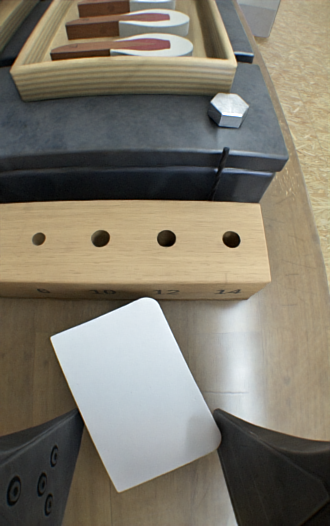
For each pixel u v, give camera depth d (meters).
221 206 0.135
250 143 0.127
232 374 0.143
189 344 0.147
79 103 0.130
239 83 0.144
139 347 0.120
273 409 0.138
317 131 1.458
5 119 0.125
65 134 0.122
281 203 0.182
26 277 0.117
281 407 0.138
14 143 0.119
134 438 0.107
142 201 0.133
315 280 0.165
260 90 0.143
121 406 0.111
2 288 0.127
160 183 0.147
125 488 0.099
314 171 1.344
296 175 0.192
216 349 0.147
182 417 0.111
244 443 0.086
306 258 0.169
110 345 0.119
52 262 0.120
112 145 0.121
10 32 0.151
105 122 0.126
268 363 0.146
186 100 0.135
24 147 0.119
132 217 0.130
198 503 0.118
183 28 0.145
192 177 0.142
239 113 0.122
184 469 0.125
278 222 0.177
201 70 0.121
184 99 0.135
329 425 0.135
